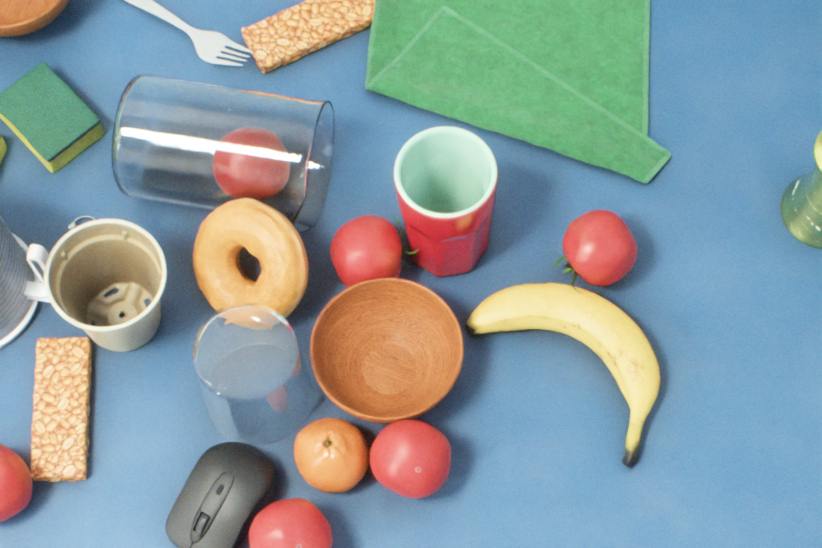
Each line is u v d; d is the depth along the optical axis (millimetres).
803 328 1333
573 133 1366
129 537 1268
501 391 1310
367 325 1305
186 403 1301
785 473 1297
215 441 1292
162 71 1386
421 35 1396
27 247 1326
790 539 1281
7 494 1225
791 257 1351
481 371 1315
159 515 1274
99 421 1295
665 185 1366
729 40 1408
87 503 1275
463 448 1296
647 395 1290
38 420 1278
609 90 1388
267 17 1403
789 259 1350
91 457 1286
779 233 1357
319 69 1390
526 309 1298
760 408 1312
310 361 1313
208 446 1291
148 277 1300
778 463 1299
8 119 1344
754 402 1313
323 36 1383
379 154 1368
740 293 1340
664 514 1285
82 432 1276
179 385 1305
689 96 1391
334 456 1238
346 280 1291
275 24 1385
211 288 1293
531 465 1293
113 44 1392
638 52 1400
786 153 1378
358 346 1305
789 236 1356
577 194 1362
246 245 1270
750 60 1403
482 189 1285
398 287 1285
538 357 1319
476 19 1405
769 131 1384
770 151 1378
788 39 1410
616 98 1386
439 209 1345
